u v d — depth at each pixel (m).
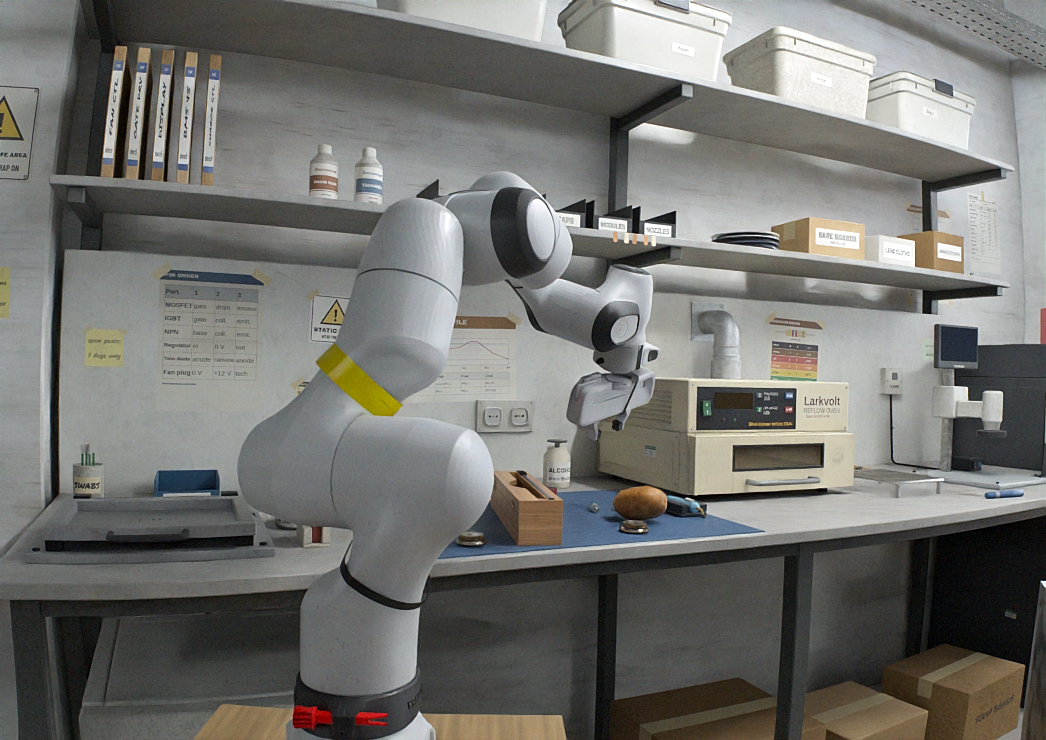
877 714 1.828
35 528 1.147
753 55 1.996
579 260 2.053
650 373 1.388
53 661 1.402
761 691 1.822
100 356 1.512
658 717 1.679
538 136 2.000
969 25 2.446
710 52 1.828
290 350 1.669
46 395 1.440
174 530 1.031
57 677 1.408
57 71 1.399
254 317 1.637
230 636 1.399
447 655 1.904
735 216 2.270
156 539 0.990
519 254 0.835
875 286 2.514
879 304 2.522
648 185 2.142
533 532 1.175
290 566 1.027
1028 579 2.254
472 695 1.932
